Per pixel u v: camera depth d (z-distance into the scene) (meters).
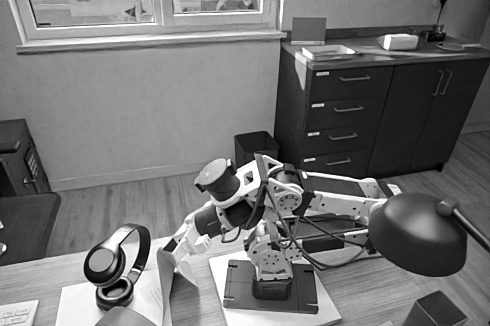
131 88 1.986
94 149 2.130
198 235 0.636
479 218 2.082
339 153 2.084
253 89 2.204
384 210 0.452
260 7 2.029
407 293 0.791
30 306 0.731
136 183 2.308
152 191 2.241
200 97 2.134
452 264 0.409
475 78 2.055
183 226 0.664
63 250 1.810
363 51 1.918
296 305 0.735
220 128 2.295
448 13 2.288
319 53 1.836
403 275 0.834
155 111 2.104
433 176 2.445
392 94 1.946
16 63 1.751
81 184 2.233
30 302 0.740
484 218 2.083
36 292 0.773
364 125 2.016
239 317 0.720
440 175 2.456
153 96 2.048
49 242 1.854
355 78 1.776
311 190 0.596
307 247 0.666
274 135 2.420
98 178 2.243
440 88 2.022
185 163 2.365
